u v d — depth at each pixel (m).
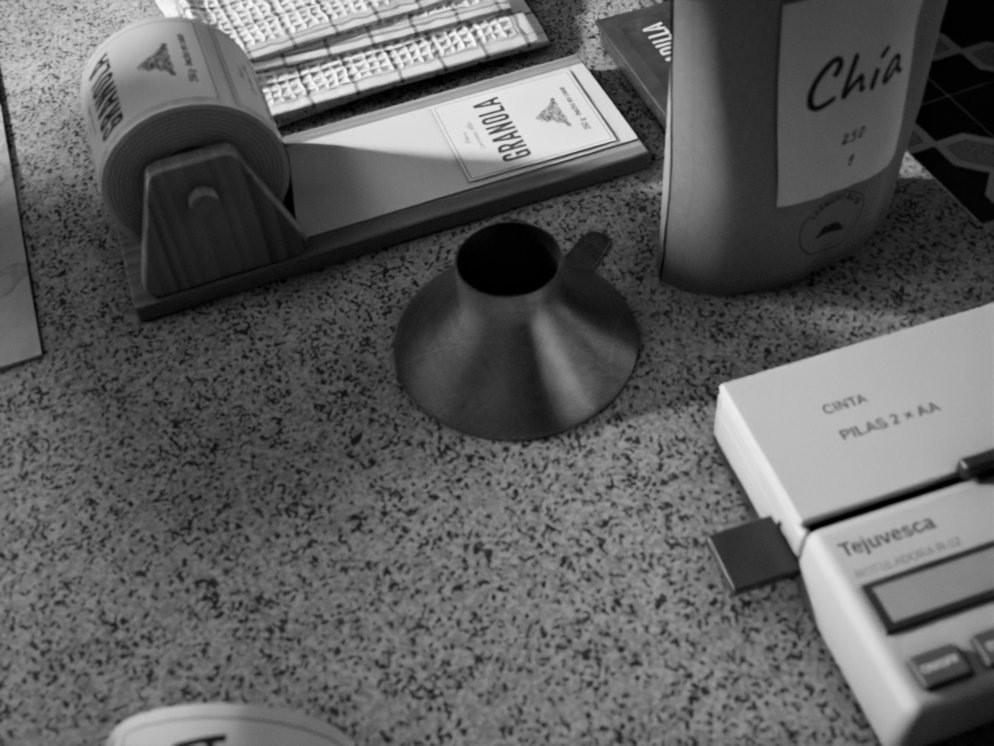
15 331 0.560
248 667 0.438
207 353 0.546
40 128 0.670
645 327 0.538
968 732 0.404
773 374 0.459
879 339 0.467
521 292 0.559
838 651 0.412
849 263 0.557
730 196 0.495
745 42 0.440
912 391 0.449
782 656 0.427
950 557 0.400
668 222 0.527
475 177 0.595
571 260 0.562
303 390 0.527
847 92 0.466
